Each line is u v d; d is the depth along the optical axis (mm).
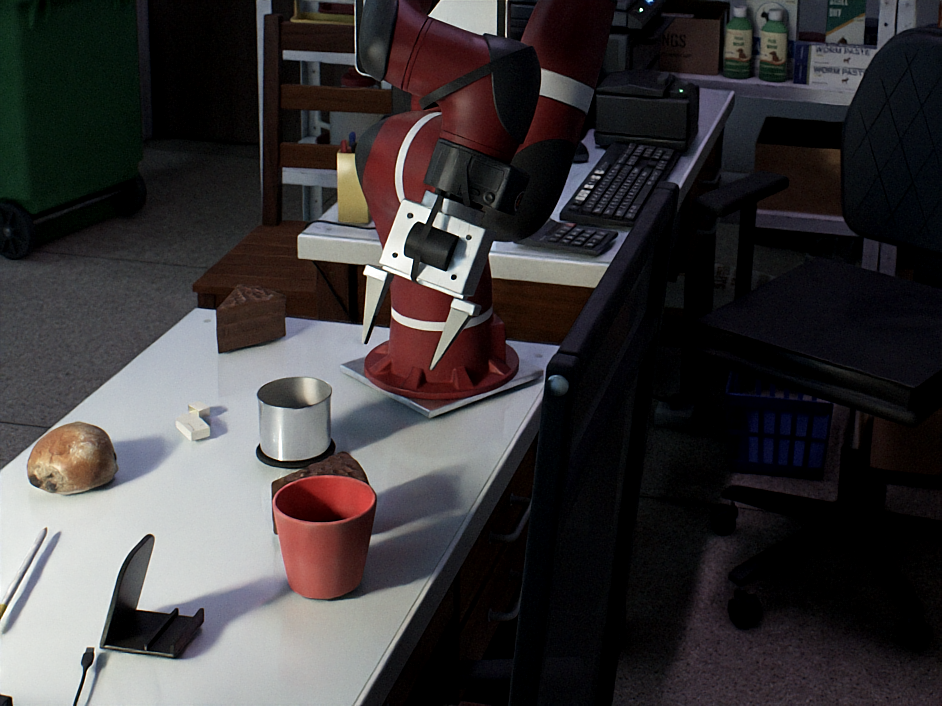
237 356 2374
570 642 1610
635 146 3346
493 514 2155
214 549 1879
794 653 3060
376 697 1663
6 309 4409
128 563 1657
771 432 3904
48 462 1962
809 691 2950
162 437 2130
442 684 1931
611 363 1576
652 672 2985
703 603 3206
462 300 1816
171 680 1644
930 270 3404
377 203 2176
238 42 5791
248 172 5590
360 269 2960
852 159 3428
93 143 4868
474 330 2268
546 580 1344
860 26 3919
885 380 2923
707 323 3113
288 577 1790
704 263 3877
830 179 3966
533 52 1848
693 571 3314
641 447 1803
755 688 2952
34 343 4212
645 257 1583
